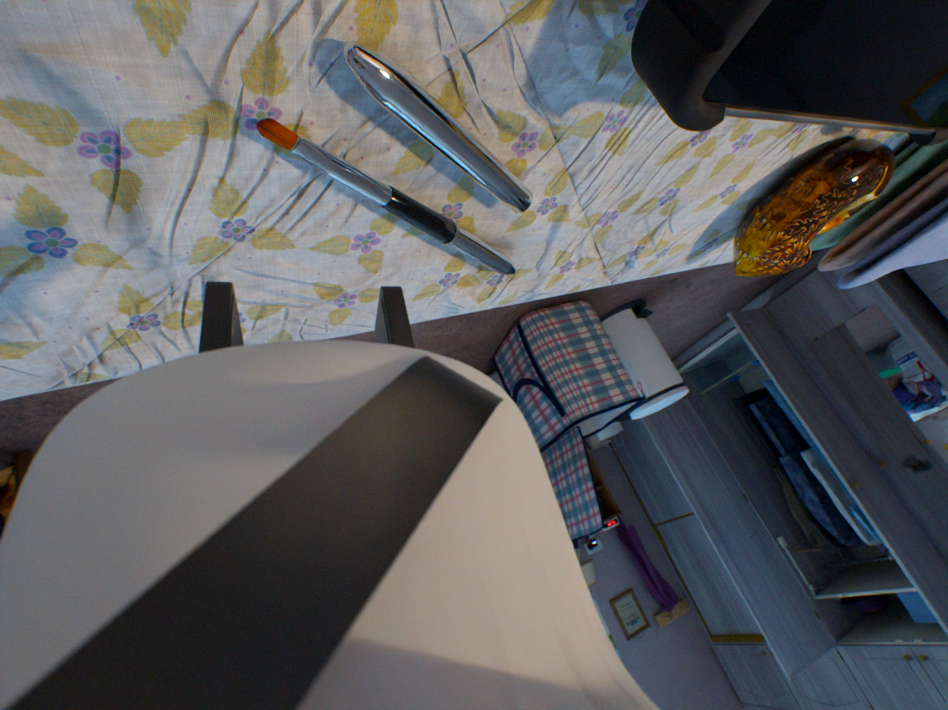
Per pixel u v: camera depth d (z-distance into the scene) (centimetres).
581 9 13.9
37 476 5.4
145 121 11.9
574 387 158.6
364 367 6.2
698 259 35.2
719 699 358.7
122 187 13.2
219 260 16.9
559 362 161.1
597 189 22.1
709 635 375.7
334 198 16.4
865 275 35.0
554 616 5.3
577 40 14.8
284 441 5.2
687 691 354.0
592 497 144.4
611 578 376.2
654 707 5.1
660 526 397.0
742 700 358.9
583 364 163.2
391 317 8.9
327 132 14.2
